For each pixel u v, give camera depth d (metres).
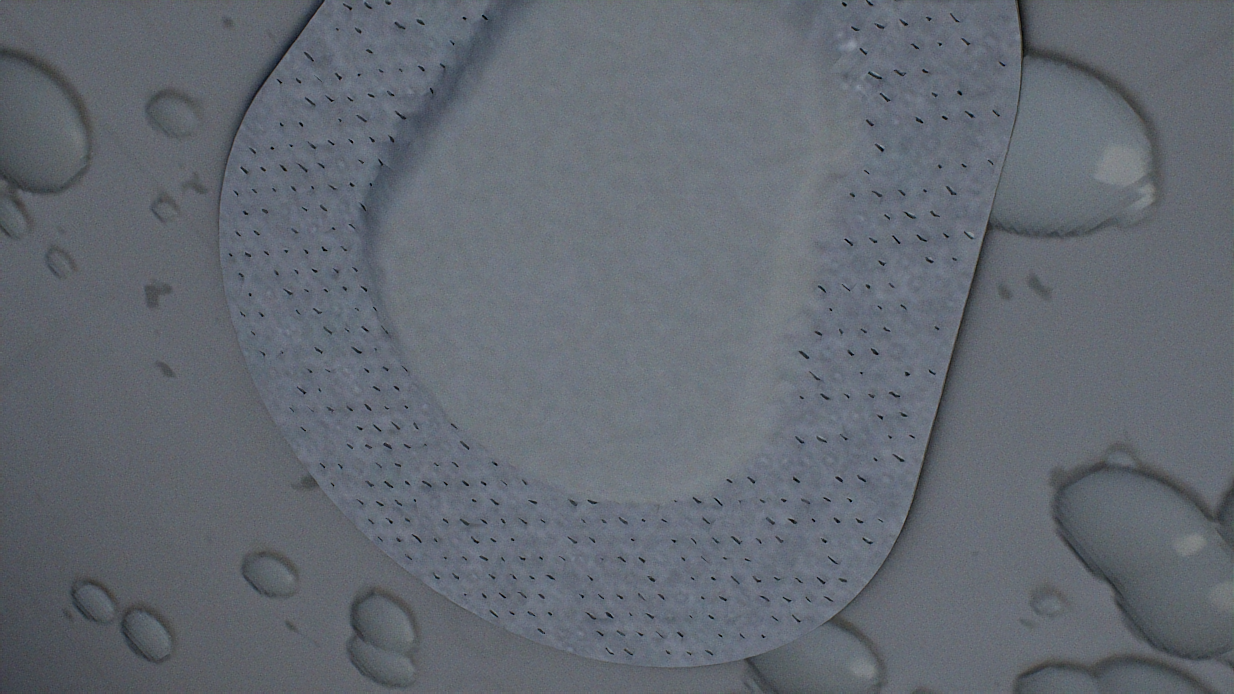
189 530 0.250
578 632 0.235
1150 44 0.188
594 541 0.229
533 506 0.230
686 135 0.204
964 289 0.203
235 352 0.237
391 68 0.214
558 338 0.218
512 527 0.232
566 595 0.233
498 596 0.237
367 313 0.227
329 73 0.217
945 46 0.194
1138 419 0.203
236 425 0.242
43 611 0.264
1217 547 0.205
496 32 0.207
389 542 0.239
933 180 0.199
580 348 0.218
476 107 0.211
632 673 0.236
